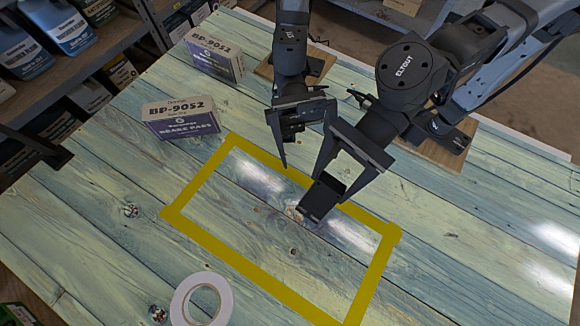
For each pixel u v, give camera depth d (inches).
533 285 22.60
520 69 76.06
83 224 24.32
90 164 26.93
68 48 47.47
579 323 48.79
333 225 24.59
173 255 23.26
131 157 27.34
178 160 27.26
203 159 27.35
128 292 21.96
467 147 27.74
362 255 23.47
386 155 12.67
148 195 25.60
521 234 24.46
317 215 16.66
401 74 10.21
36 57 45.38
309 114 17.50
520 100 71.17
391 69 10.40
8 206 24.95
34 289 21.96
